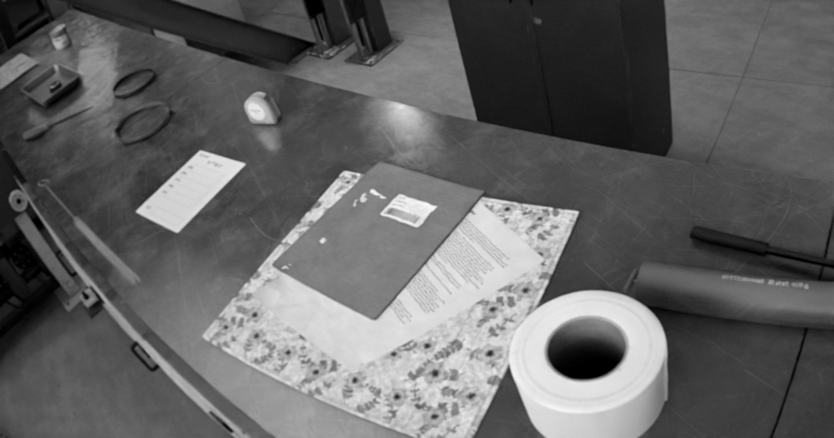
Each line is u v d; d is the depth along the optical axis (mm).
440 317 719
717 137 2899
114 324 2094
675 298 653
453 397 604
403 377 635
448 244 840
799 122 2864
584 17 2280
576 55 2376
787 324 604
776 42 3555
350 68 4088
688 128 3000
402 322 715
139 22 3202
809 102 2986
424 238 850
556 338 574
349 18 3970
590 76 2389
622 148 2477
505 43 2521
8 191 1936
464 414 581
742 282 635
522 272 775
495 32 2520
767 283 625
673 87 3339
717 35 3747
